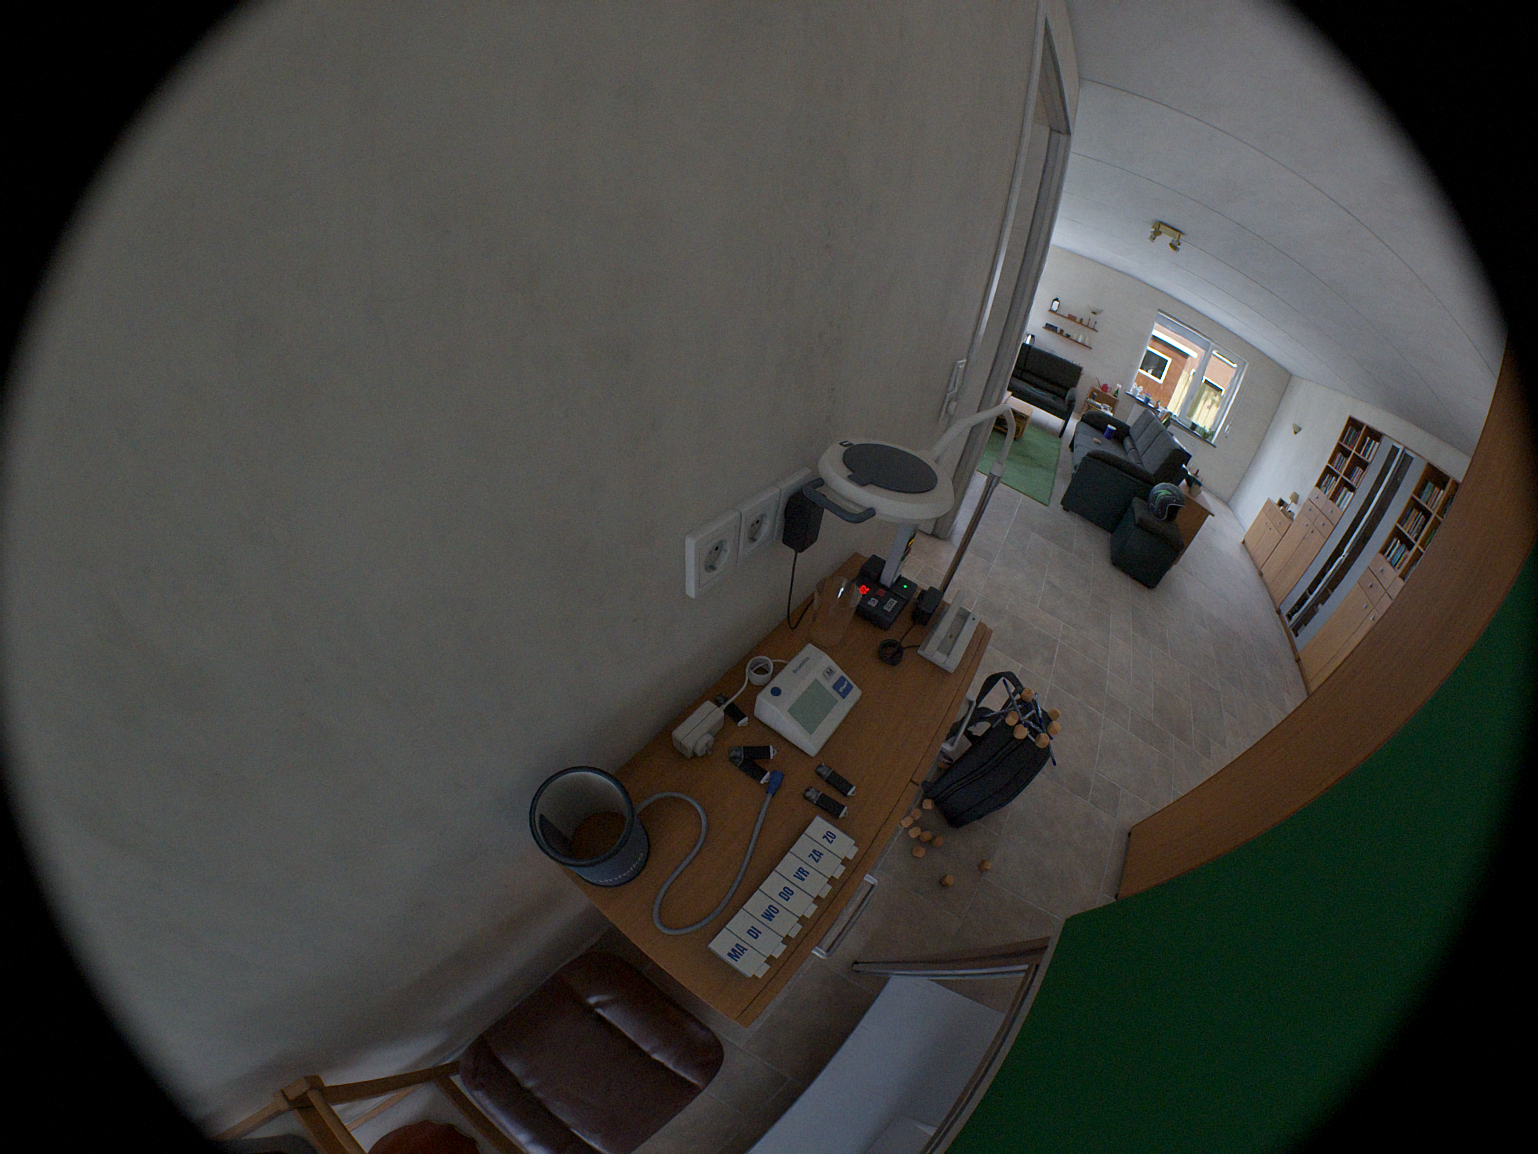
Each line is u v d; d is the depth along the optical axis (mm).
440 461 192
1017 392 4550
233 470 94
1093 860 1097
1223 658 1929
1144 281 4007
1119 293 4473
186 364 53
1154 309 4214
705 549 437
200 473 78
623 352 254
